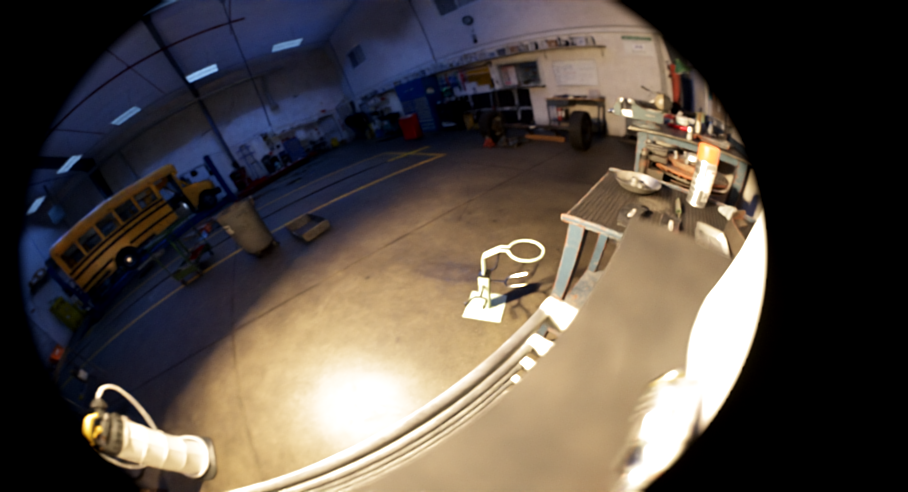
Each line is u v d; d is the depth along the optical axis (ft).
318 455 2.312
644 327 0.246
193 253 9.807
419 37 15.747
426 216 7.173
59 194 13.323
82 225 10.290
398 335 3.942
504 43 10.989
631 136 8.650
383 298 4.811
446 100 20.803
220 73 21.491
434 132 22.602
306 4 13.060
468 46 13.451
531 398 0.249
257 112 29.508
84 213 18.455
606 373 0.226
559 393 0.237
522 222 5.551
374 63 23.556
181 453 1.746
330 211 10.019
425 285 4.781
